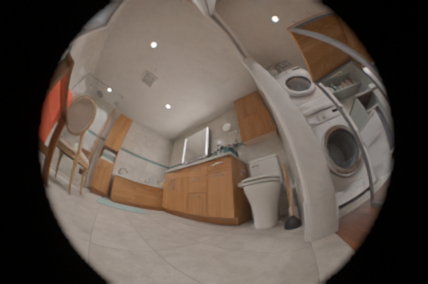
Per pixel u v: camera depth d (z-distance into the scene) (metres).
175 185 1.651
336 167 0.421
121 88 1.603
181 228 0.737
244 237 0.518
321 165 0.333
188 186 1.453
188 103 2.248
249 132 1.637
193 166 1.574
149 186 1.722
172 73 1.597
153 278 0.078
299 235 0.311
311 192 0.319
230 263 0.225
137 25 0.606
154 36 0.913
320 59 0.333
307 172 0.370
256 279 0.105
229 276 0.142
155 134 3.031
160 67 1.449
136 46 0.958
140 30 0.719
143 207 1.461
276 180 0.781
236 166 1.292
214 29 0.968
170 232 0.574
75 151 0.360
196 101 2.213
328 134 0.540
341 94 0.764
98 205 0.503
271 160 1.225
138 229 0.446
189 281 0.109
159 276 0.097
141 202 1.452
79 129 0.416
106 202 0.782
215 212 1.024
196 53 1.321
